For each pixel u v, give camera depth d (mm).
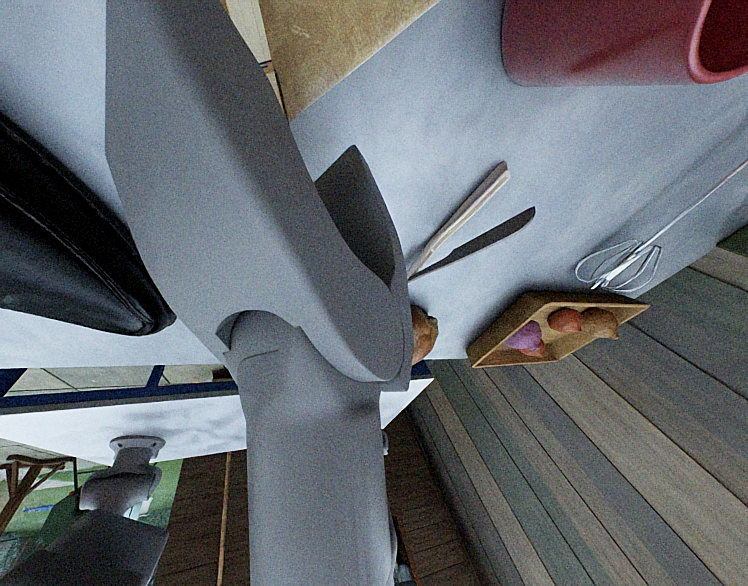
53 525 1949
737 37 81
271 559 68
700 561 677
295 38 89
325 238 55
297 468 67
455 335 349
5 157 103
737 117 168
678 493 711
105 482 425
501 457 1280
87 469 2743
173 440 542
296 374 64
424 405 1949
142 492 445
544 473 1073
